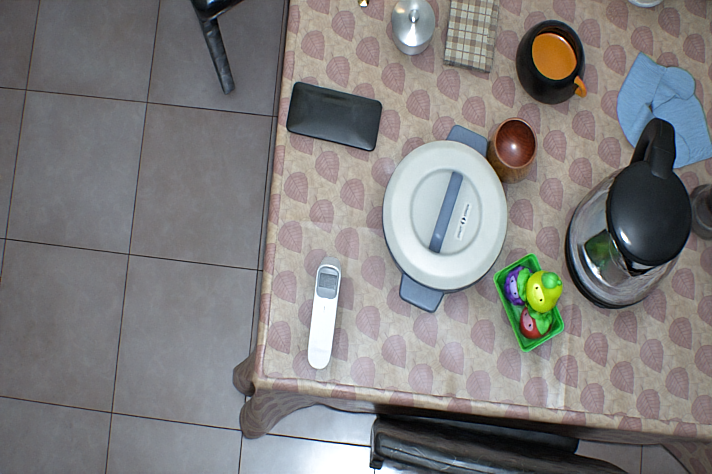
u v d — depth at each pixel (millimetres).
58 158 2584
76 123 2598
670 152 1563
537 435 2036
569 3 1860
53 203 2566
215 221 2560
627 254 1543
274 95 2611
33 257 2544
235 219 2561
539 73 1773
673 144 1572
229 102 2608
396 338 1764
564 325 1769
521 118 1826
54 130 2595
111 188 2572
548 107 1829
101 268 2541
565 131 1823
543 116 1827
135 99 2608
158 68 2621
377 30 1850
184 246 2550
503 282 1742
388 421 1749
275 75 2619
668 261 1543
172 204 2566
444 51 1829
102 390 2494
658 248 1536
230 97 2610
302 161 1812
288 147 1816
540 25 1788
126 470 2464
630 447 2478
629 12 1858
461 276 1694
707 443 1952
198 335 2516
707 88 1837
